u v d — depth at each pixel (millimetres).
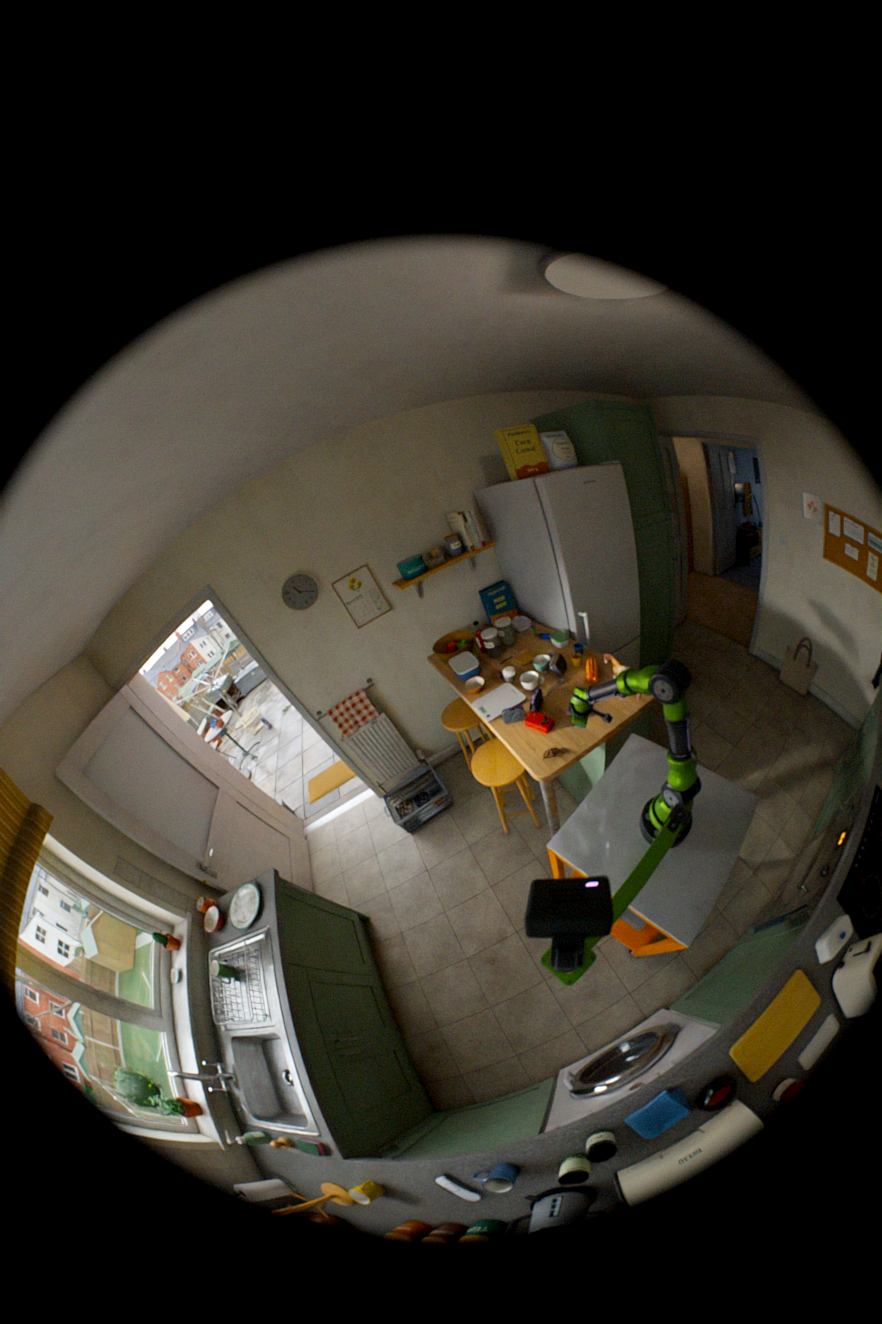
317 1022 810
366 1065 792
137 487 350
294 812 2842
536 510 1109
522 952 1366
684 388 586
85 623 715
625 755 978
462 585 1771
